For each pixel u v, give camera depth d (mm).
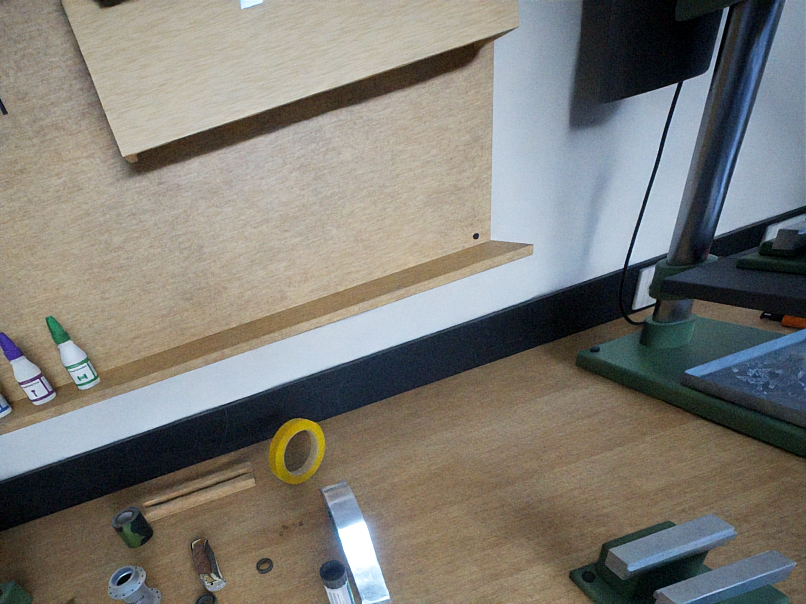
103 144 542
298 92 494
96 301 639
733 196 780
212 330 698
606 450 559
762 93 692
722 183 535
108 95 468
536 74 614
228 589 540
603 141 682
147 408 771
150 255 620
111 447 769
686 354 635
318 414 821
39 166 541
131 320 664
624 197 739
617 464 534
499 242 680
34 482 776
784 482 450
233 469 740
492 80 589
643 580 365
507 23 498
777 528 412
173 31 456
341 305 631
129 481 816
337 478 667
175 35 457
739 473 474
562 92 633
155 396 762
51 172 546
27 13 468
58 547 721
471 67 576
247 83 483
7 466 777
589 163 696
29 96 504
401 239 680
